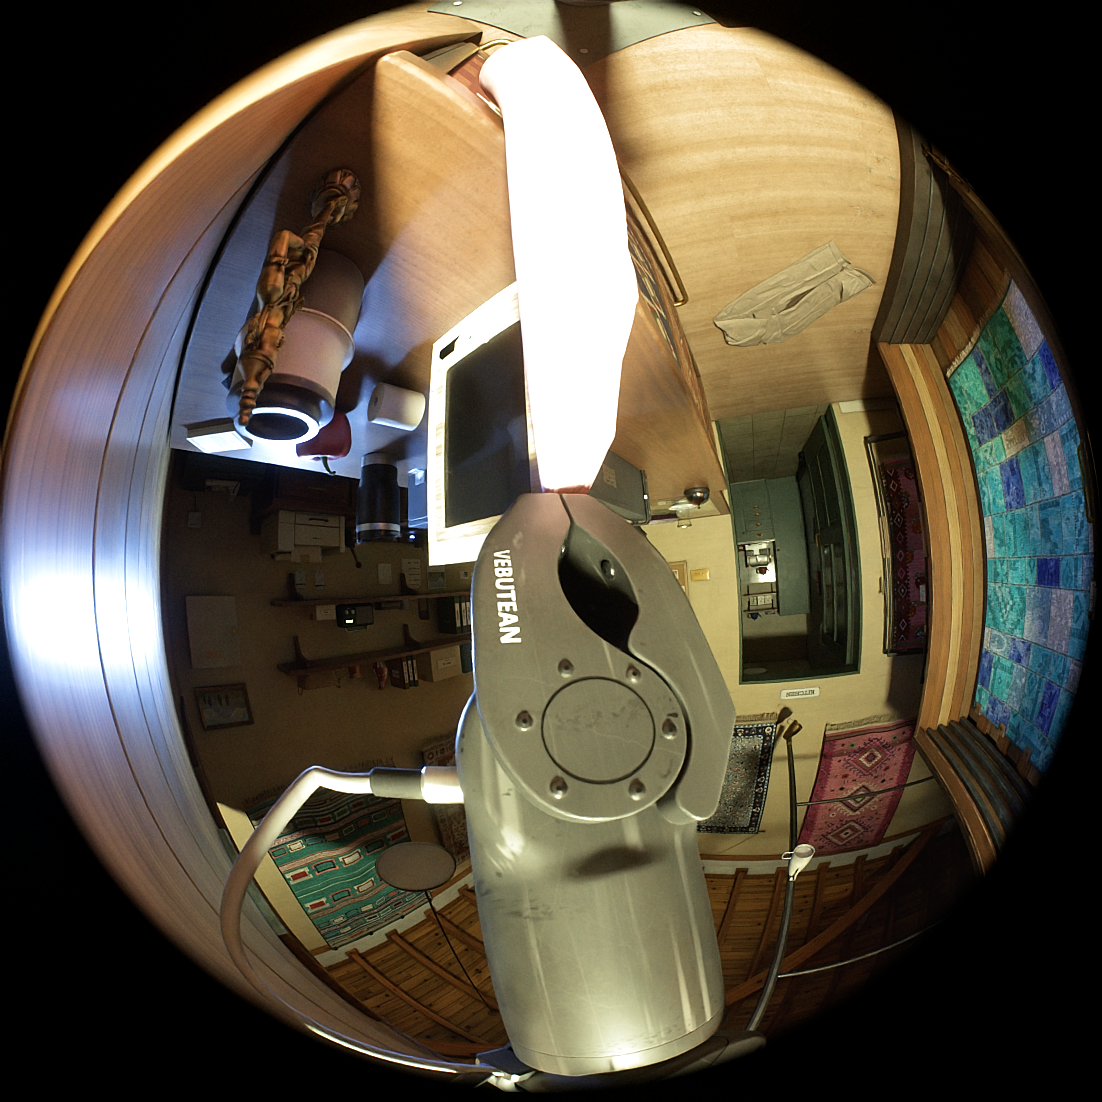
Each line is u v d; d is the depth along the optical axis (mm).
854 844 1558
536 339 140
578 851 61
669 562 2889
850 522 2204
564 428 152
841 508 2345
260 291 90
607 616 125
